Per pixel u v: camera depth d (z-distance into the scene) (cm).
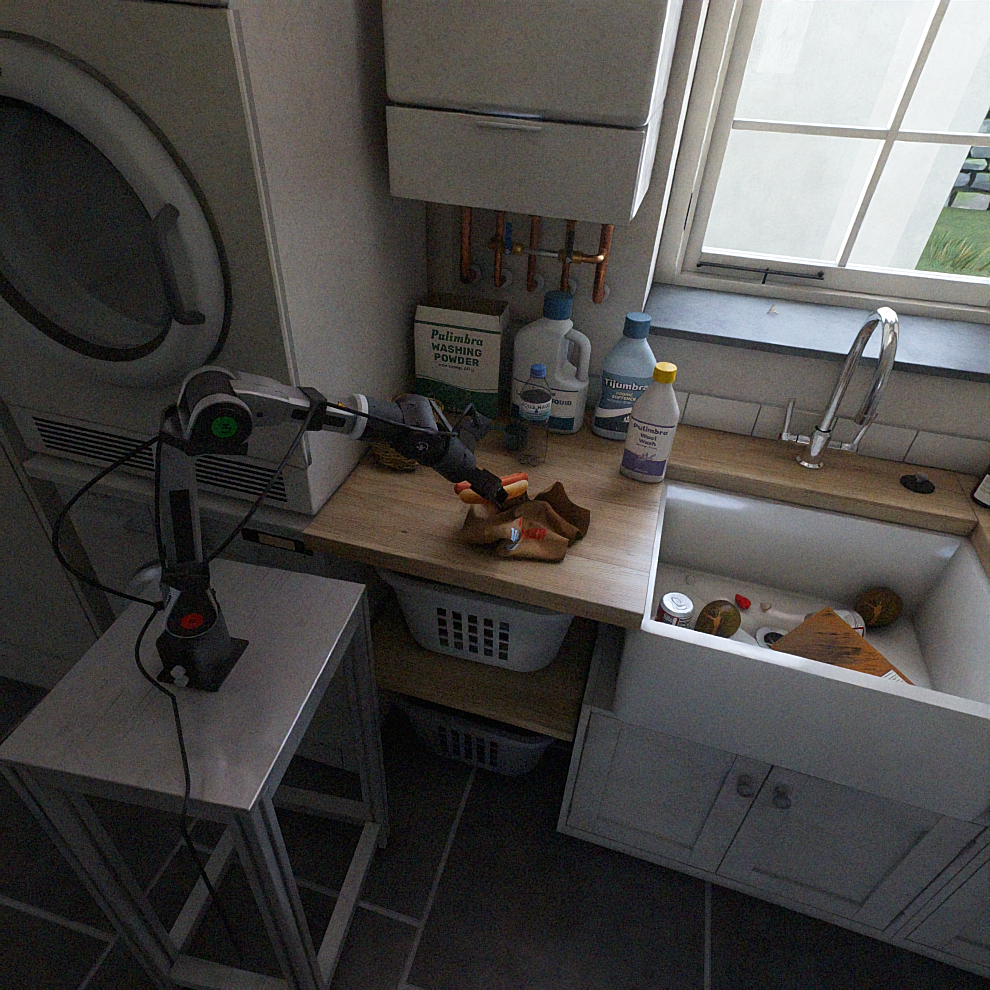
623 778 134.4
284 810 163.3
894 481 132.5
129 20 75.7
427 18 92.1
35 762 81.2
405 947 141.7
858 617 128.4
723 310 143.4
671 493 136.7
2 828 158.0
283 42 81.9
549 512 113.7
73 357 102.5
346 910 134.2
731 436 143.6
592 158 96.1
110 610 161.4
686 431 144.4
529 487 124.7
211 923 143.8
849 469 135.2
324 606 103.3
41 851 154.2
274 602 103.5
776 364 134.3
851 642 120.5
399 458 124.2
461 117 97.9
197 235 85.5
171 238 85.0
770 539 136.3
